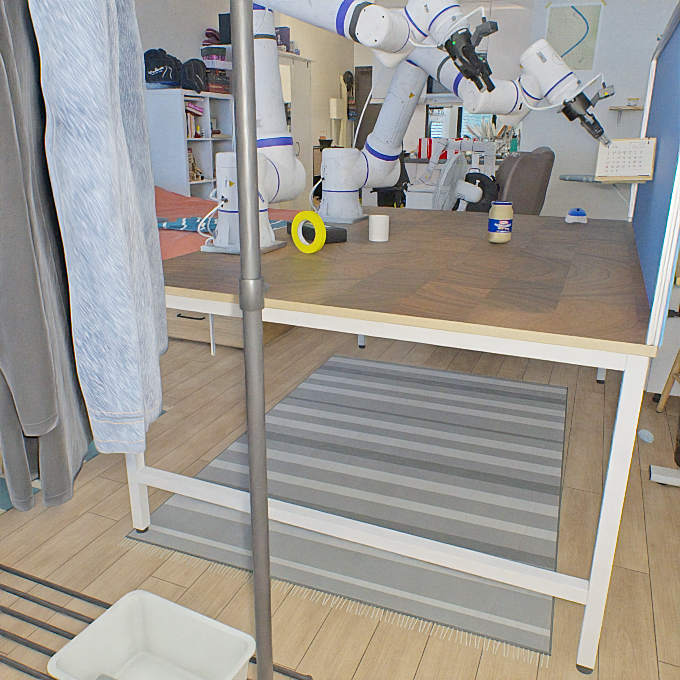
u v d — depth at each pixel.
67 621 1.509
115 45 0.619
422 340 1.300
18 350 0.688
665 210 1.323
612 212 4.403
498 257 1.910
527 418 2.601
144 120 0.907
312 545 1.786
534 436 2.446
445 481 2.123
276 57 1.978
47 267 0.864
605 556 1.276
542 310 1.335
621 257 1.928
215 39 5.704
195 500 1.999
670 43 1.889
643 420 2.607
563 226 2.577
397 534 1.495
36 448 0.815
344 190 2.604
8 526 1.869
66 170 0.581
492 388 2.906
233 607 1.558
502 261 1.850
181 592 1.607
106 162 0.581
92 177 0.580
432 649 1.437
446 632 1.482
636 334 1.179
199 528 1.858
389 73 6.496
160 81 4.972
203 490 1.677
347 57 8.837
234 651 1.110
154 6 5.105
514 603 1.572
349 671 1.376
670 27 1.766
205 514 1.927
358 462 2.240
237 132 0.707
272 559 1.726
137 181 0.900
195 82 5.099
